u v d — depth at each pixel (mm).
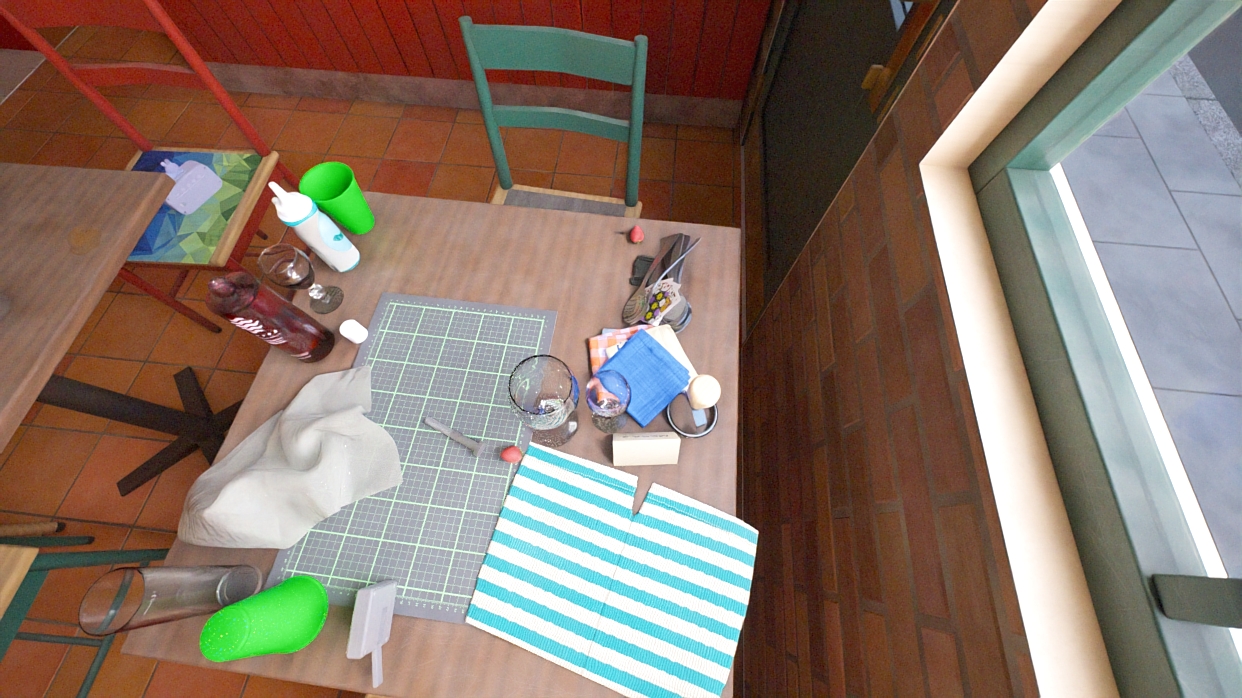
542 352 697
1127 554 359
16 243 789
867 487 645
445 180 1837
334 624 549
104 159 1889
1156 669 332
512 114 1034
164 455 1335
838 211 843
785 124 1341
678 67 1731
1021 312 481
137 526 1293
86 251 781
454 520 596
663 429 649
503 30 878
